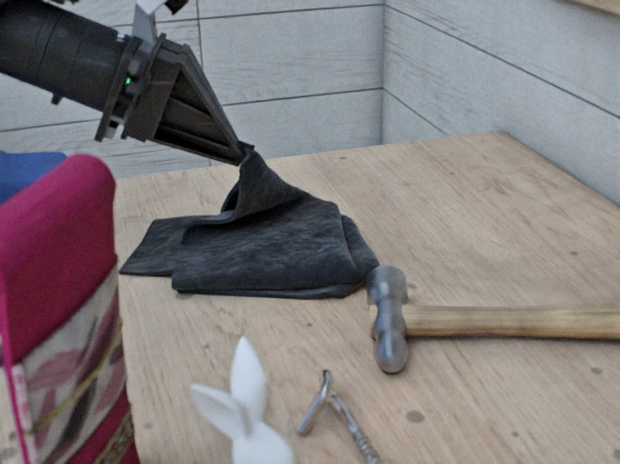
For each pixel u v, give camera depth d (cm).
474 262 65.0
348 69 128.3
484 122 98.9
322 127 131.4
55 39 54.3
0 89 113.5
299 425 46.3
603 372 51.2
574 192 77.4
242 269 60.7
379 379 51.2
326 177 81.9
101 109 57.4
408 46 118.3
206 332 56.5
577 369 51.6
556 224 71.1
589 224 70.9
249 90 124.9
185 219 69.9
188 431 47.0
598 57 74.5
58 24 54.6
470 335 54.4
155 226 70.1
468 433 46.3
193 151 59.7
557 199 75.9
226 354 54.1
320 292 59.8
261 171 62.0
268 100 126.9
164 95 56.6
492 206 74.8
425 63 113.3
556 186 78.8
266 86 125.4
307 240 63.7
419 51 114.7
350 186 79.7
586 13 75.2
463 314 54.1
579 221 71.5
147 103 56.8
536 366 52.1
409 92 120.7
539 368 51.8
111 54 55.3
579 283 61.6
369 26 126.1
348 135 133.5
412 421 47.4
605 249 66.6
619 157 73.8
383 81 130.6
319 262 60.3
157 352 54.4
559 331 53.5
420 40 113.8
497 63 93.4
